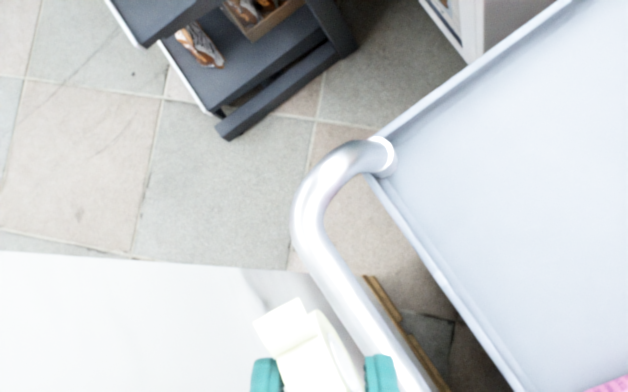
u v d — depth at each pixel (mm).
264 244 1442
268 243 1440
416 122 527
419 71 1414
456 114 526
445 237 517
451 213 518
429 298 1360
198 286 501
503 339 501
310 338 271
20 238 1563
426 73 1410
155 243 1493
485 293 507
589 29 512
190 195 1488
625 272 489
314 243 447
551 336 494
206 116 1501
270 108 1441
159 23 1034
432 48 1413
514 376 476
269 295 648
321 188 451
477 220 514
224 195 1472
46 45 1604
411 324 1361
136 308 394
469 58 1243
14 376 267
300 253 451
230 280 575
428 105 510
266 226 1445
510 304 502
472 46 1154
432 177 524
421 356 1243
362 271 1393
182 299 460
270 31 1351
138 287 413
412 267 1373
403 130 528
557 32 517
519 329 499
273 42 1347
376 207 1401
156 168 1512
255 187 1460
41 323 305
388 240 1389
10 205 1578
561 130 508
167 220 1493
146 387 348
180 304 452
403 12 1434
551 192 505
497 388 1314
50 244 1545
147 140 1524
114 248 1512
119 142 1538
